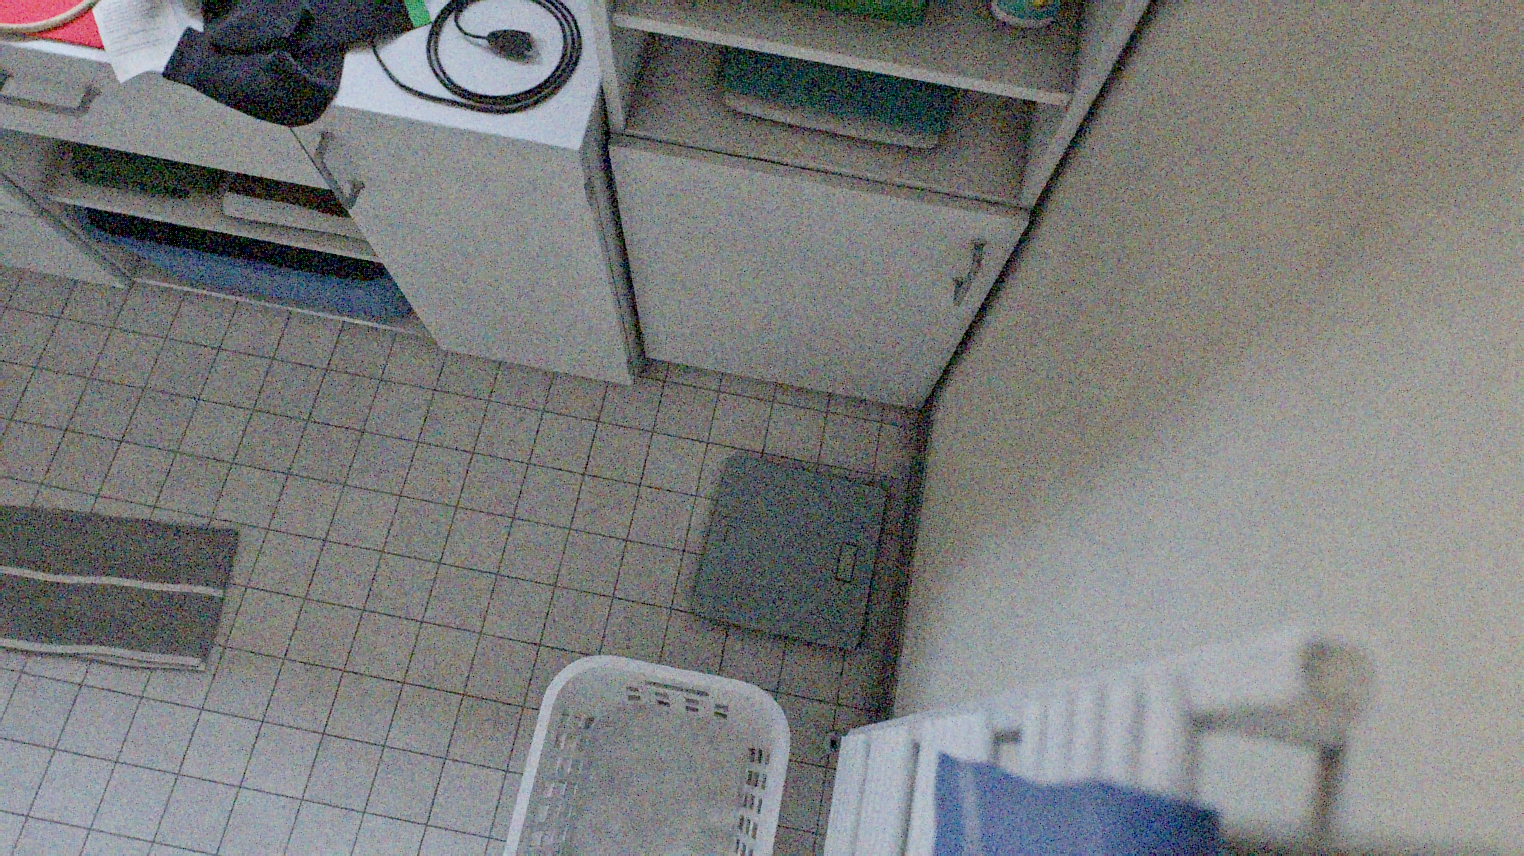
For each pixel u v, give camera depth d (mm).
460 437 1897
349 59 1155
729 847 1667
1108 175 964
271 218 1611
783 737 1451
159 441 1872
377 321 1876
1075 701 519
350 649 1760
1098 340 894
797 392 1953
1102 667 729
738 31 1058
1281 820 464
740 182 1259
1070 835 441
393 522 1837
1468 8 441
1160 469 692
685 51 1276
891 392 1820
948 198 1229
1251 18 685
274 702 1724
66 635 1740
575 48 1172
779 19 1065
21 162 1577
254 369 1928
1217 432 613
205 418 1891
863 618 1784
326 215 1605
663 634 1787
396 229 1432
